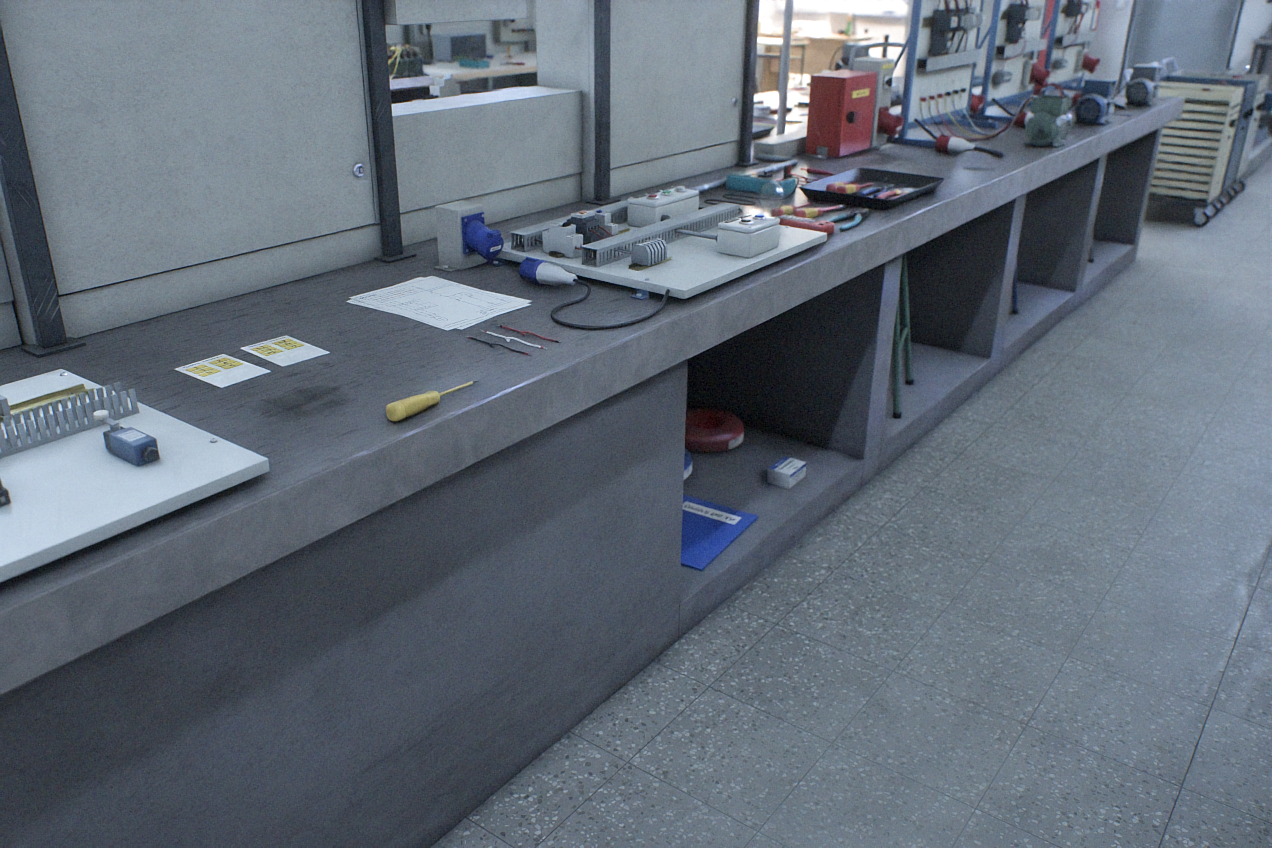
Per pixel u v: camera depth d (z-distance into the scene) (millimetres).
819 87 3540
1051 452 3453
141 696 1328
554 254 2279
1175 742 2173
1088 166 4579
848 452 3187
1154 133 5369
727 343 3327
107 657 1276
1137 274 5441
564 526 1985
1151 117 4835
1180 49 10674
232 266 2057
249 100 1992
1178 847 1915
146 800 1374
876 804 2005
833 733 2188
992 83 4481
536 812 1977
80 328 1846
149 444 1322
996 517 3046
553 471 1914
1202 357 4302
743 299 2179
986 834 1939
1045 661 2421
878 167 3449
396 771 1767
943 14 3783
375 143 2244
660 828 1944
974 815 1982
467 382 1673
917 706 2270
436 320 1952
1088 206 4631
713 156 3344
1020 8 4392
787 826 1952
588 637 2153
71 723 1259
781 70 3685
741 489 2973
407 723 1759
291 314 1980
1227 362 4251
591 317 1982
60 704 1241
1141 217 5555
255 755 1506
